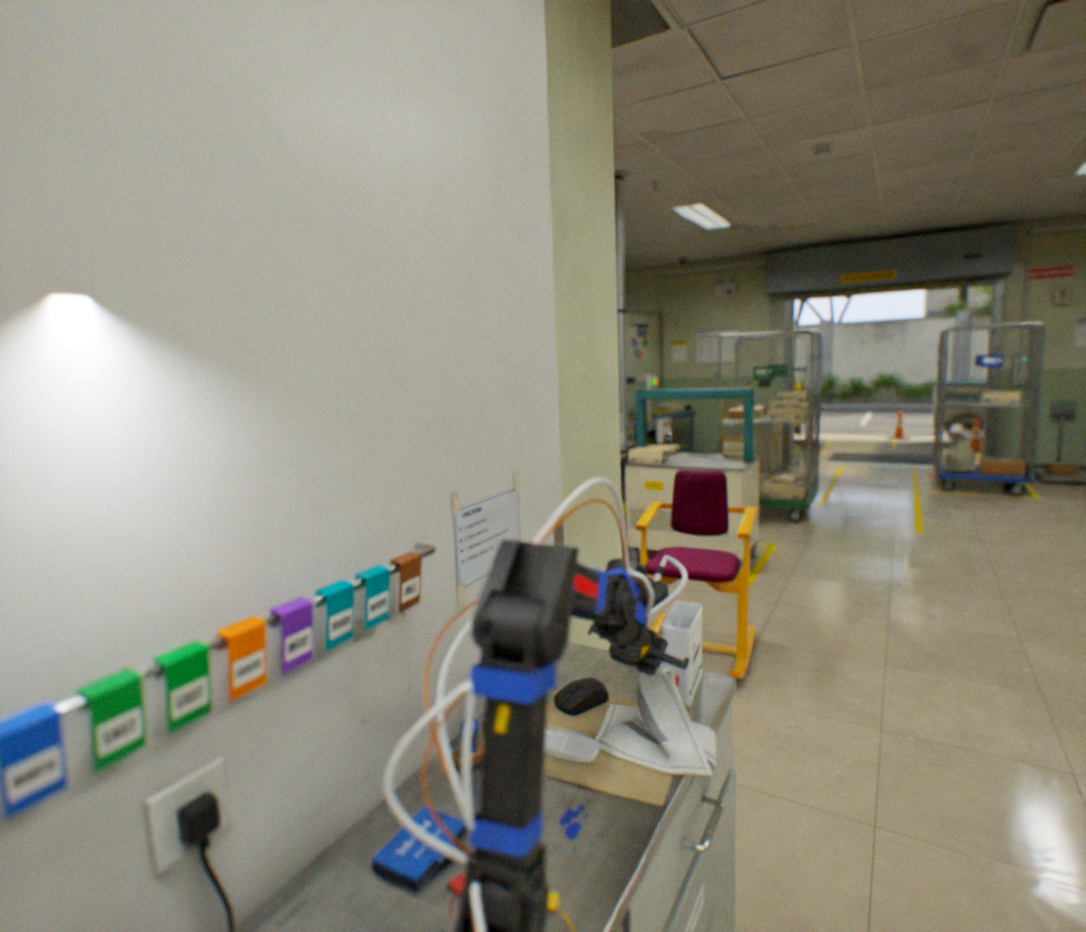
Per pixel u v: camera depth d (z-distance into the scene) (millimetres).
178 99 637
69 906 580
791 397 5455
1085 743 2383
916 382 15435
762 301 8583
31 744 508
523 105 1197
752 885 1809
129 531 613
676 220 6218
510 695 596
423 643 1005
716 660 3152
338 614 787
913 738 2458
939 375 6806
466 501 1090
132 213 604
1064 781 2182
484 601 632
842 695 2784
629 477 4575
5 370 523
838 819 2050
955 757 2334
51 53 542
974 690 2780
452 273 1031
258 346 727
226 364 694
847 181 5046
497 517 1172
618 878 770
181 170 643
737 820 2064
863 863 1870
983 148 4344
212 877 673
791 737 2496
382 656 925
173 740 659
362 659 890
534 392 1276
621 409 4800
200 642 640
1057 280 6976
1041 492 6365
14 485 532
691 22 2541
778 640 3342
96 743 554
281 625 713
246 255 709
